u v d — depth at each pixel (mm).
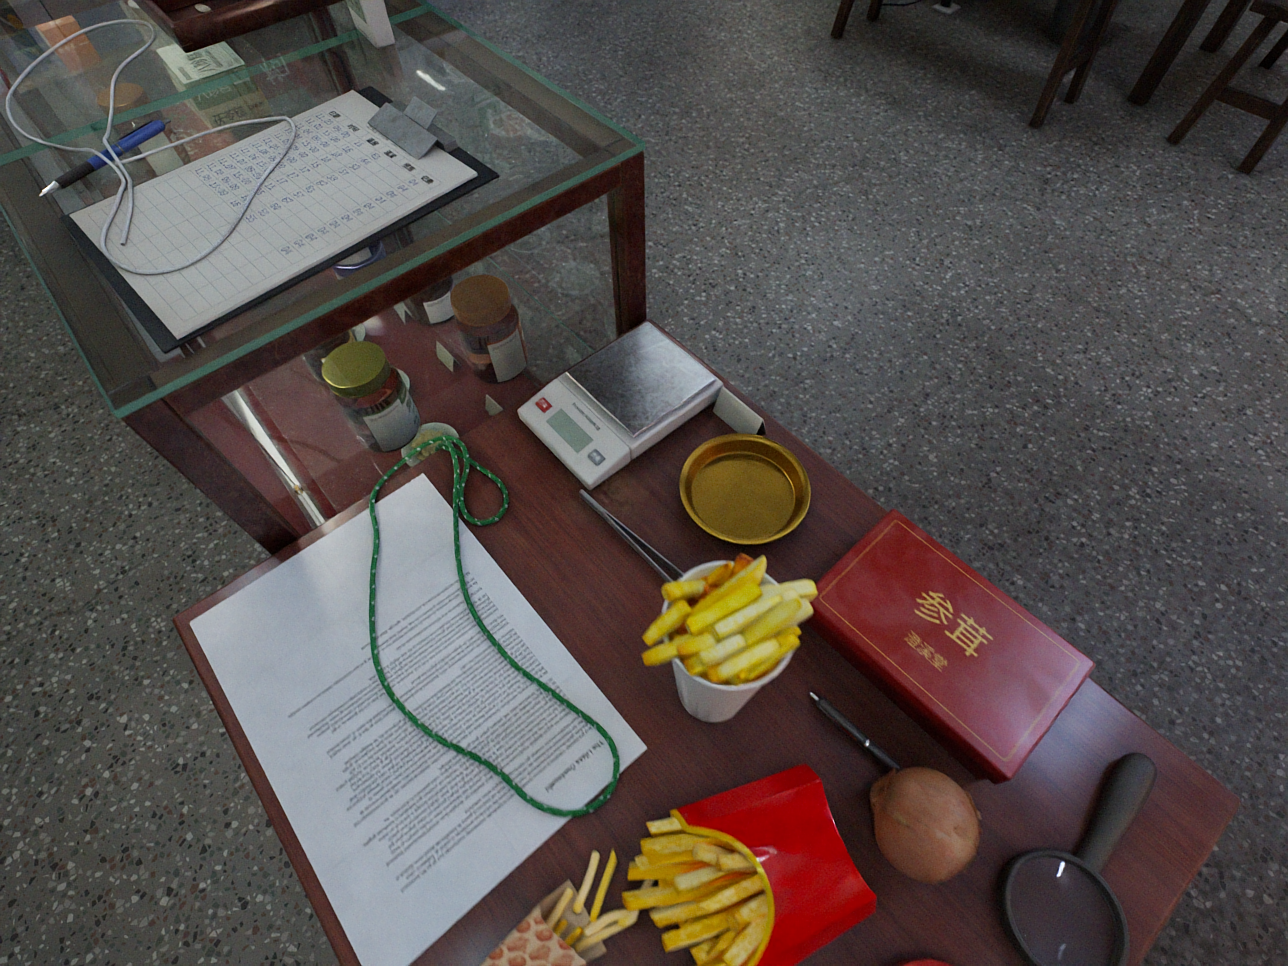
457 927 483
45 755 1281
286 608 618
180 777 1255
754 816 483
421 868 503
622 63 2654
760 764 538
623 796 527
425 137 614
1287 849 1157
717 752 544
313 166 608
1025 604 1405
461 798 528
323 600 621
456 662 587
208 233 558
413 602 619
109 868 1177
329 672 585
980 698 514
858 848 505
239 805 1226
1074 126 2354
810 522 656
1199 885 1131
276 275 528
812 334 1836
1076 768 531
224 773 1257
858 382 1740
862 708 560
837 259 2000
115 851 1191
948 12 2812
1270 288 1897
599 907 483
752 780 532
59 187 599
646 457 702
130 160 625
